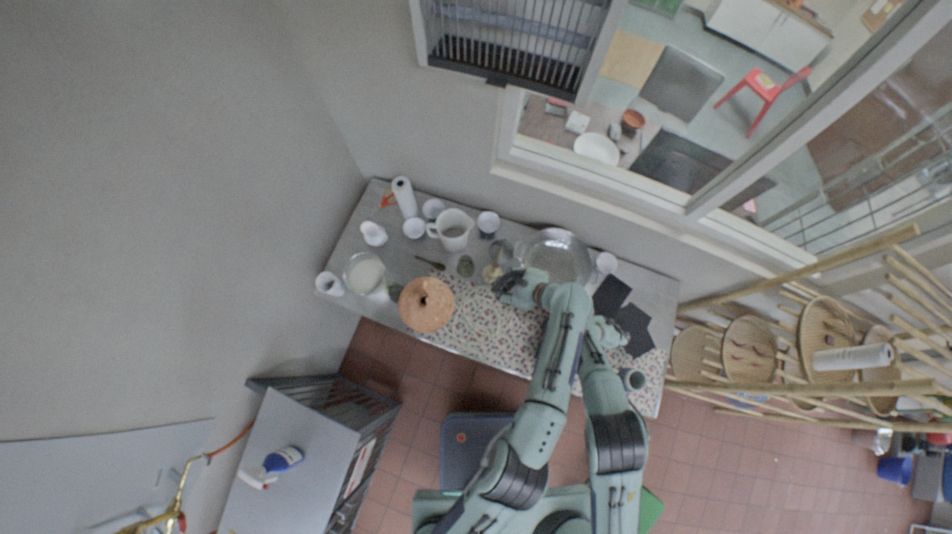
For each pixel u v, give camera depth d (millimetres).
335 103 915
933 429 430
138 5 322
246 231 807
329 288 1119
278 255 982
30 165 259
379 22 586
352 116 956
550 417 454
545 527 664
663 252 1031
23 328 287
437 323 996
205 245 679
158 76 421
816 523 1321
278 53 674
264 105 707
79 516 370
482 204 1222
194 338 712
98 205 394
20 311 281
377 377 1786
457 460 1412
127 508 512
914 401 1131
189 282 658
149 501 588
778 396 988
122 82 361
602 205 962
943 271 399
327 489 853
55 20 213
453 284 1138
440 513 706
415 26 475
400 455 1644
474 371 1796
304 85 813
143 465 571
